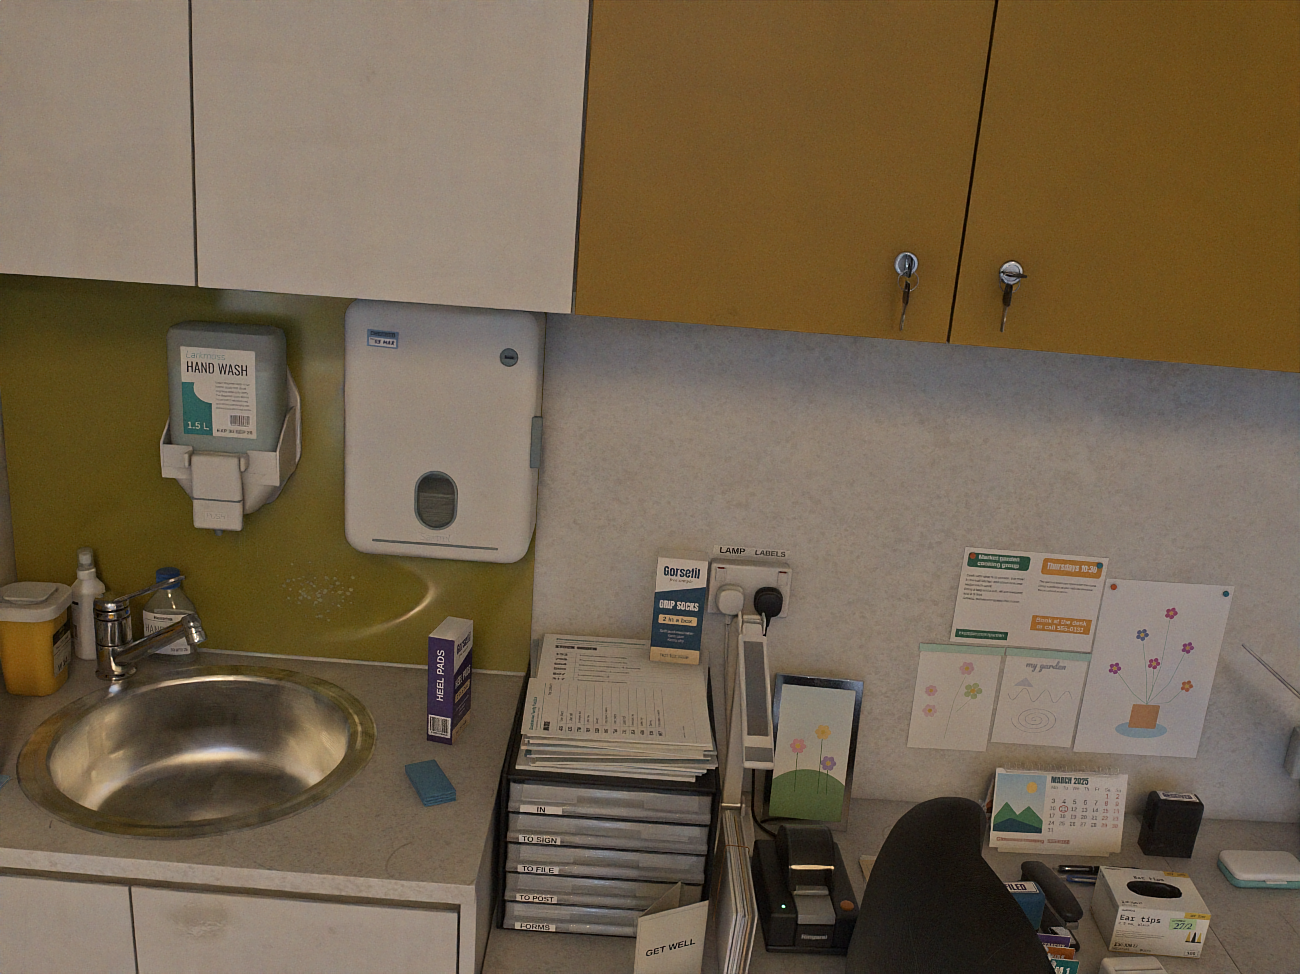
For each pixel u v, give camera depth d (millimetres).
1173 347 1268
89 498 1688
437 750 1543
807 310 1257
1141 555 1718
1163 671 1772
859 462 1676
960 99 1192
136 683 1642
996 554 1716
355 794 1429
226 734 1704
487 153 1209
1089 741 1806
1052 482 1685
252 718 1704
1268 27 1169
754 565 1694
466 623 1563
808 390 1646
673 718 1476
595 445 1670
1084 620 1746
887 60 1181
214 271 1245
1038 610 1743
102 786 1589
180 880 1279
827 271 1245
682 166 1213
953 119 1198
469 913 1313
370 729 1577
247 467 1570
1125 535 1708
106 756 1600
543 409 1654
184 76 1186
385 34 1175
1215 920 1596
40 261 1242
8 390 1641
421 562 1716
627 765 1424
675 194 1222
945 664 1769
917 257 1240
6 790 1371
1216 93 1189
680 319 1260
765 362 1634
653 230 1233
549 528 1707
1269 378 1638
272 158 1211
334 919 1317
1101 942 1536
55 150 1208
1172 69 1182
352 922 1318
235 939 1326
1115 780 1720
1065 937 1400
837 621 1749
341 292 1252
